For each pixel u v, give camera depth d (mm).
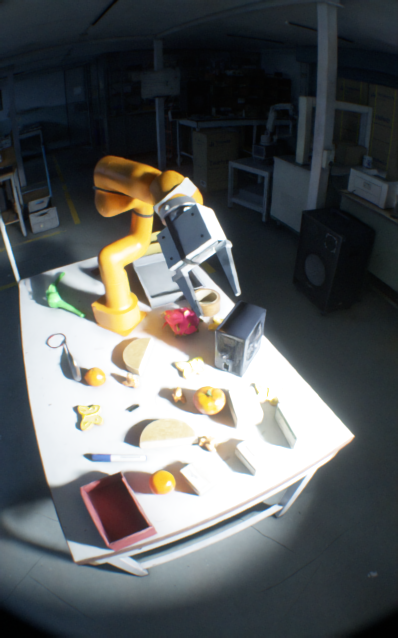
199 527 683
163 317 1156
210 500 660
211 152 3912
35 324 1125
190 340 1069
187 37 4176
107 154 5861
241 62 5657
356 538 1094
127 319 1075
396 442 1478
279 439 784
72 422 818
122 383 931
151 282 1312
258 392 897
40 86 6057
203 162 4034
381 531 1093
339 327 2218
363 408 1683
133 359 966
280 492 1342
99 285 1309
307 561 1044
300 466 719
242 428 816
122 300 1052
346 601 835
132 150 5832
